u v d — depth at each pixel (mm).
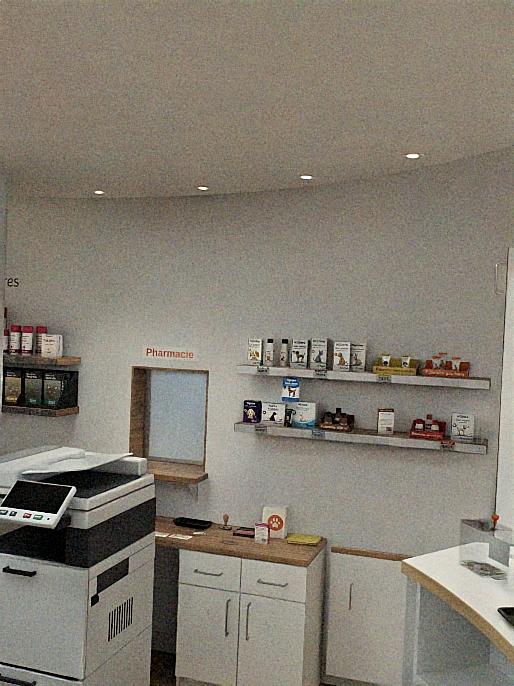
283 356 3740
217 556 3560
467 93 1903
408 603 2338
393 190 3663
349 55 1669
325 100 2012
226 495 3967
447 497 3602
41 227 4308
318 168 2894
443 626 2367
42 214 4304
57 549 3159
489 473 3539
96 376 4207
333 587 3690
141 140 2552
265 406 3733
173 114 2210
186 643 3618
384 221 3679
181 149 2663
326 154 2650
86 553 2949
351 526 3754
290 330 3841
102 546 3044
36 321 4328
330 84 1876
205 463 4003
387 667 3615
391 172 2913
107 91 2010
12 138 2599
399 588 3592
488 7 1392
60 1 1443
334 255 3762
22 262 4352
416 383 3431
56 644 2978
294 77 1834
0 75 1910
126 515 3229
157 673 3836
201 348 4000
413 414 3648
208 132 2406
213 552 3564
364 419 3725
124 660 3276
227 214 3942
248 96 2004
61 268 4269
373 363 3707
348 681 3763
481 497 3552
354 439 3527
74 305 4245
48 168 3111
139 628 3401
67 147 2705
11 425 4393
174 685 3718
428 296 3617
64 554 3098
